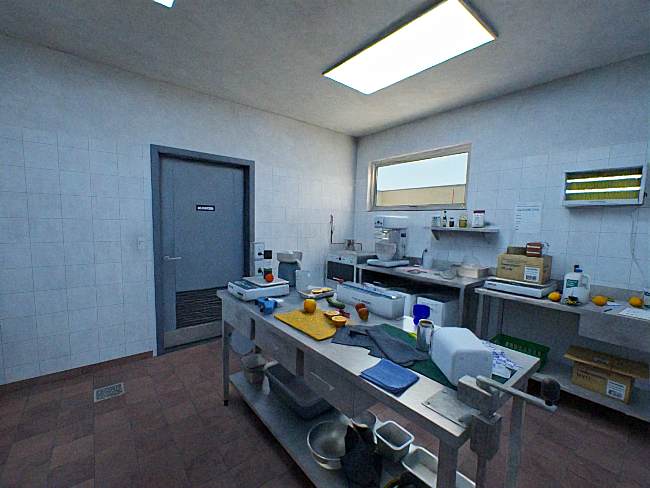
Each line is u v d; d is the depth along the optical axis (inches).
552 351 104.22
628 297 88.24
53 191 92.61
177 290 122.89
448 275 117.59
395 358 42.91
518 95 109.16
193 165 122.28
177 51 89.11
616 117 89.20
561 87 99.21
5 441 70.59
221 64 95.97
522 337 111.42
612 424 82.28
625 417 85.48
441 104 123.51
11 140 85.85
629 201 84.25
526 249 94.97
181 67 98.53
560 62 89.79
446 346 37.71
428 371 40.27
